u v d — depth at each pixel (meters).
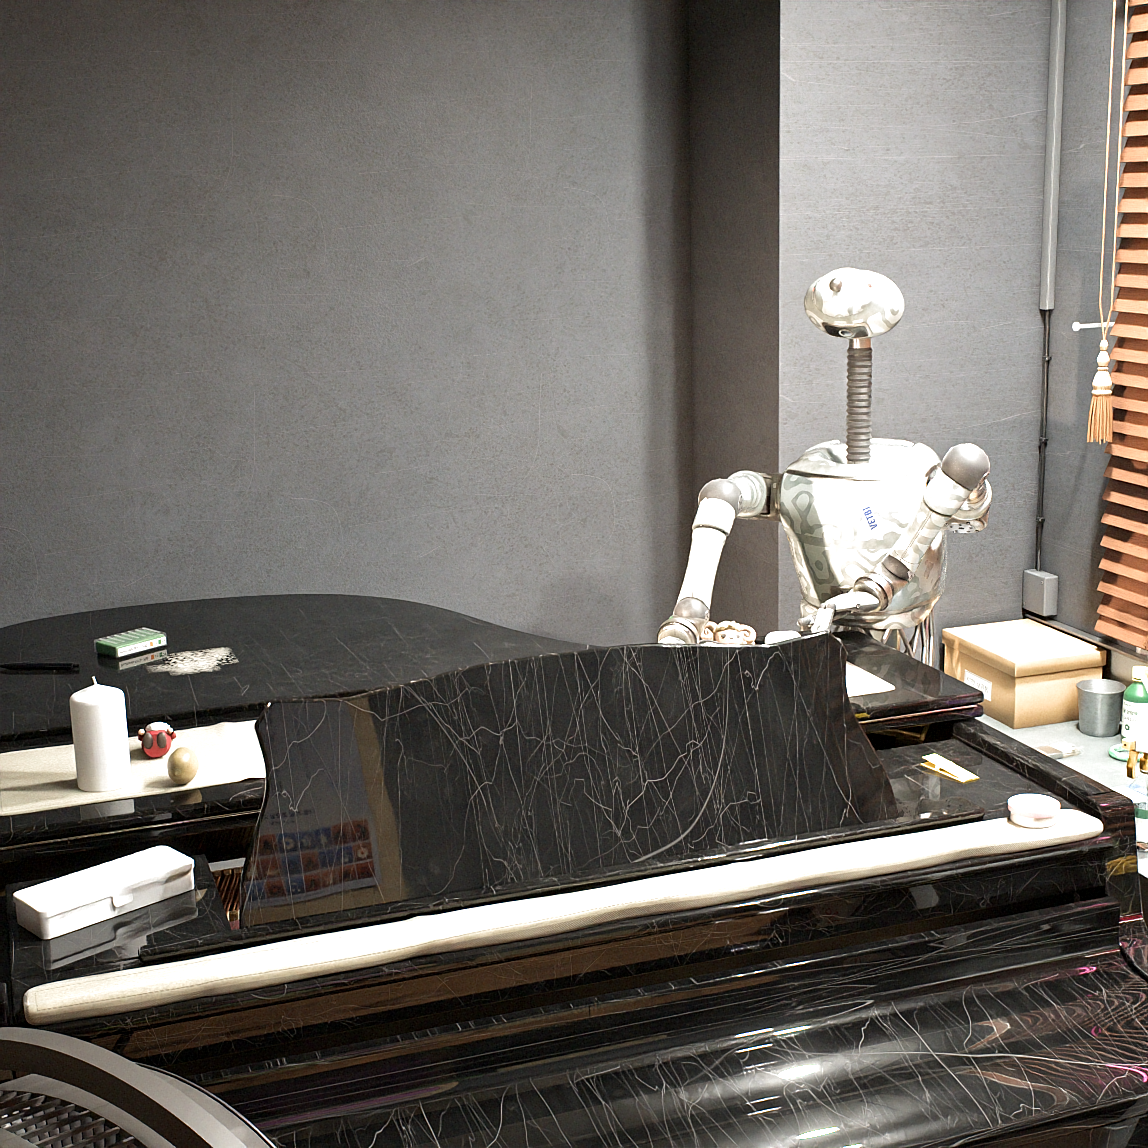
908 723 2.521
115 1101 0.905
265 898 1.929
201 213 3.238
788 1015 2.039
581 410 3.591
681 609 2.625
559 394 3.566
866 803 2.186
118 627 3.153
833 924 2.083
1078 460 3.380
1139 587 3.173
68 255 3.172
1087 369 3.323
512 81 3.392
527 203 3.455
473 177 3.406
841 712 2.188
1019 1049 2.022
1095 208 3.250
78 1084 0.918
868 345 2.826
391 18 3.285
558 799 2.053
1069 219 3.330
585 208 3.500
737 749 2.136
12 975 1.841
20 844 2.100
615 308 3.569
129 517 3.311
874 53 3.185
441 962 1.893
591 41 3.431
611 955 1.983
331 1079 1.849
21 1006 1.770
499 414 3.529
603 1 3.422
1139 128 3.033
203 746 2.390
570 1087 1.925
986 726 2.534
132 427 3.277
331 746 1.972
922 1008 2.083
